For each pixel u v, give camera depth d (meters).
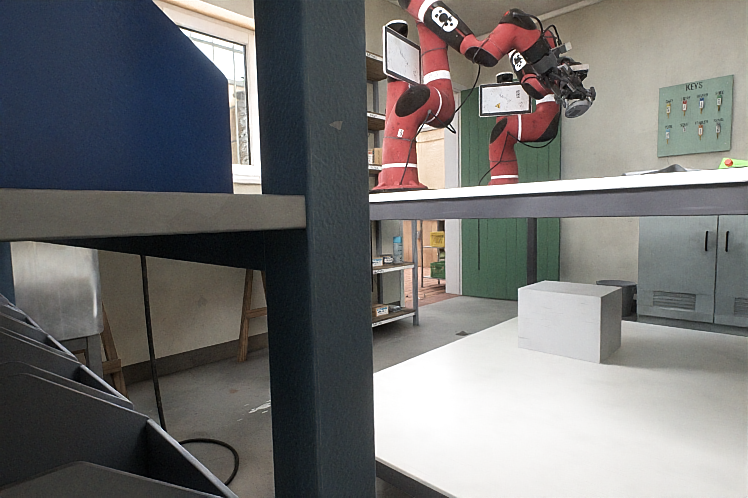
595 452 1.083
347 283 0.170
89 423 0.278
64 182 0.152
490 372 1.645
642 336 2.068
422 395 1.449
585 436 1.161
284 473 0.179
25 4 0.142
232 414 1.864
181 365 2.428
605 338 1.748
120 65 0.162
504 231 4.120
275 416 0.181
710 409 1.300
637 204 0.652
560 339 1.808
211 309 2.541
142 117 0.168
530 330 1.895
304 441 0.167
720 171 0.575
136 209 0.116
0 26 0.138
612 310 1.802
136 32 0.166
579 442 1.131
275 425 0.181
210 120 0.187
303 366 0.164
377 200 1.007
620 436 1.157
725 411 1.285
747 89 3.007
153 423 0.297
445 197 0.878
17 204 0.098
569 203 0.720
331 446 0.167
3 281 0.917
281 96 0.161
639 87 3.449
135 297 2.243
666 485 0.947
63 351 0.472
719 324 2.876
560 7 3.772
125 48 0.163
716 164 3.153
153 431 0.291
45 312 1.017
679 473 0.989
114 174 0.162
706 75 3.155
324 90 0.158
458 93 4.360
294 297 0.165
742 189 0.568
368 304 0.179
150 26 0.169
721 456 1.052
